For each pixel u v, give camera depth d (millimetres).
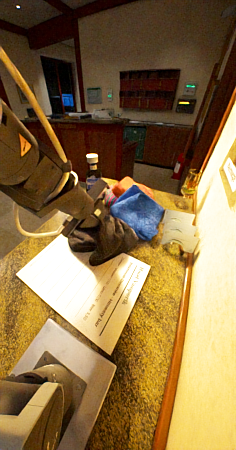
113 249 347
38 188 139
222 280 191
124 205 450
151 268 343
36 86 3369
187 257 359
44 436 75
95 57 2536
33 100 109
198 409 127
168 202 558
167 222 395
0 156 83
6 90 2823
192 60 1997
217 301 184
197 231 405
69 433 146
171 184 2565
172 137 2642
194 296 264
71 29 2300
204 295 227
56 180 160
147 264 351
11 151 87
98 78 2787
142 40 2080
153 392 186
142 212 456
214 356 144
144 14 1838
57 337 226
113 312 268
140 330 248
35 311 270
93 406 166
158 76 2341
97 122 1507
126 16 1933
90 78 2849
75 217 255
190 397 148
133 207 448
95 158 450
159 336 241
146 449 144
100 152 1845
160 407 174
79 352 211
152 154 3047
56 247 386
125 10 1885
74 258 360
